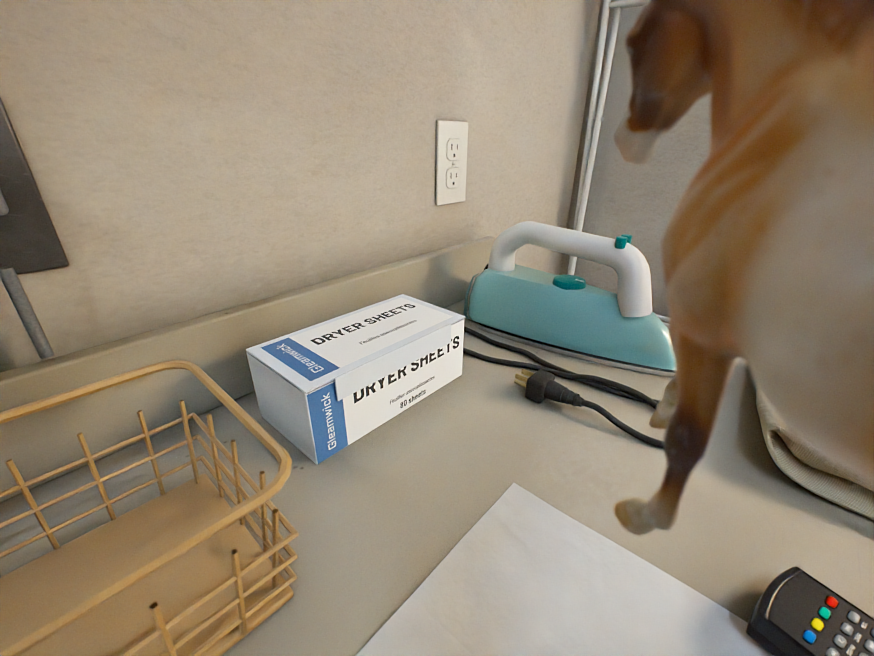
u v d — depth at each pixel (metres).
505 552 0.262
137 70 0.308
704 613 0.230
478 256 0.660
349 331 0.385
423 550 0.263
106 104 0.300
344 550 0.262
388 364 0.352
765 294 0.058
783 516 0.292
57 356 0.323
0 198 0.257
